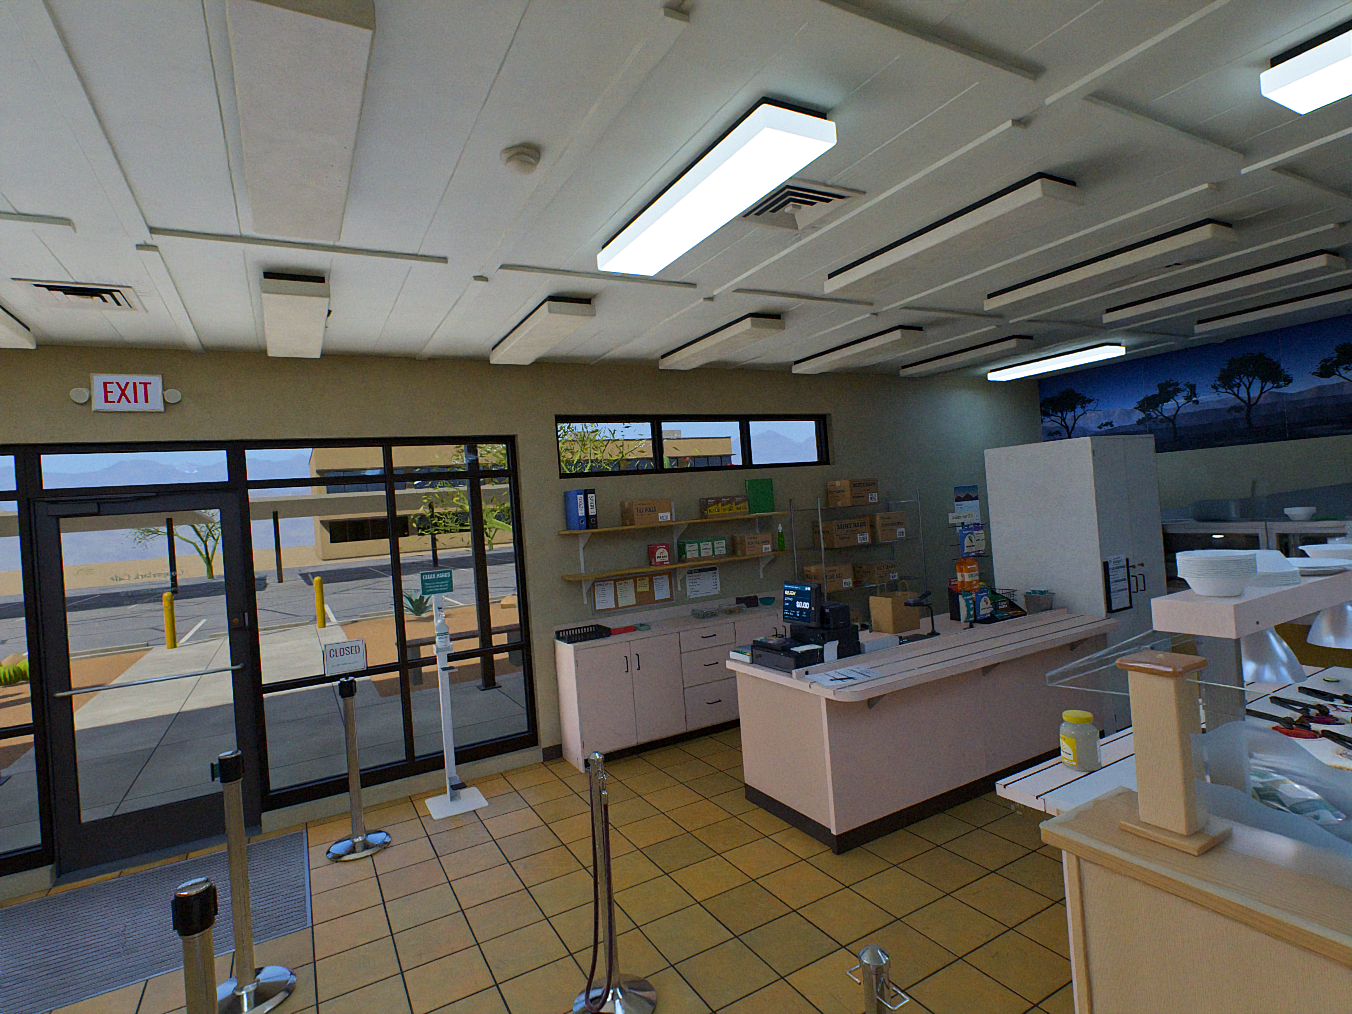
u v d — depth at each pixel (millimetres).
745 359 5799
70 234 2571
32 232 2532
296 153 1962
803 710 3703
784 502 6376
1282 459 6326
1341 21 1897
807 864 3433
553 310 3707
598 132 2122
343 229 2710
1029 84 2046
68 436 3922
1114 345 6363
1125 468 4807
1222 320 5500
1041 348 6288
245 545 4376
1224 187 2976
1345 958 1100
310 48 1543
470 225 2764
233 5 1402
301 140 1900
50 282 2988
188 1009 1690
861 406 6897
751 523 6185
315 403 4537
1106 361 7382
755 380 6277
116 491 4075
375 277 3251
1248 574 1693
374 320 3917
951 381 7563
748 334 4516
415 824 4250
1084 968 1512
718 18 1695
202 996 1695
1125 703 4679
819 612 3845
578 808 4296
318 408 4544
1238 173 2846
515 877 3528
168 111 1888
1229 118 2384
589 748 4907
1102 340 6196
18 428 3820
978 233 3013
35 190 2243
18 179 2170
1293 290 4900
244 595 4392
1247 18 1853
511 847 3854
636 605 5588
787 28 1750
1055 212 2842
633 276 3519
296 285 3118
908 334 5022
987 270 3827
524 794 4580
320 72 1626
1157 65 2036
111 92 1792
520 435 5195
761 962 2733
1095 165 2665
